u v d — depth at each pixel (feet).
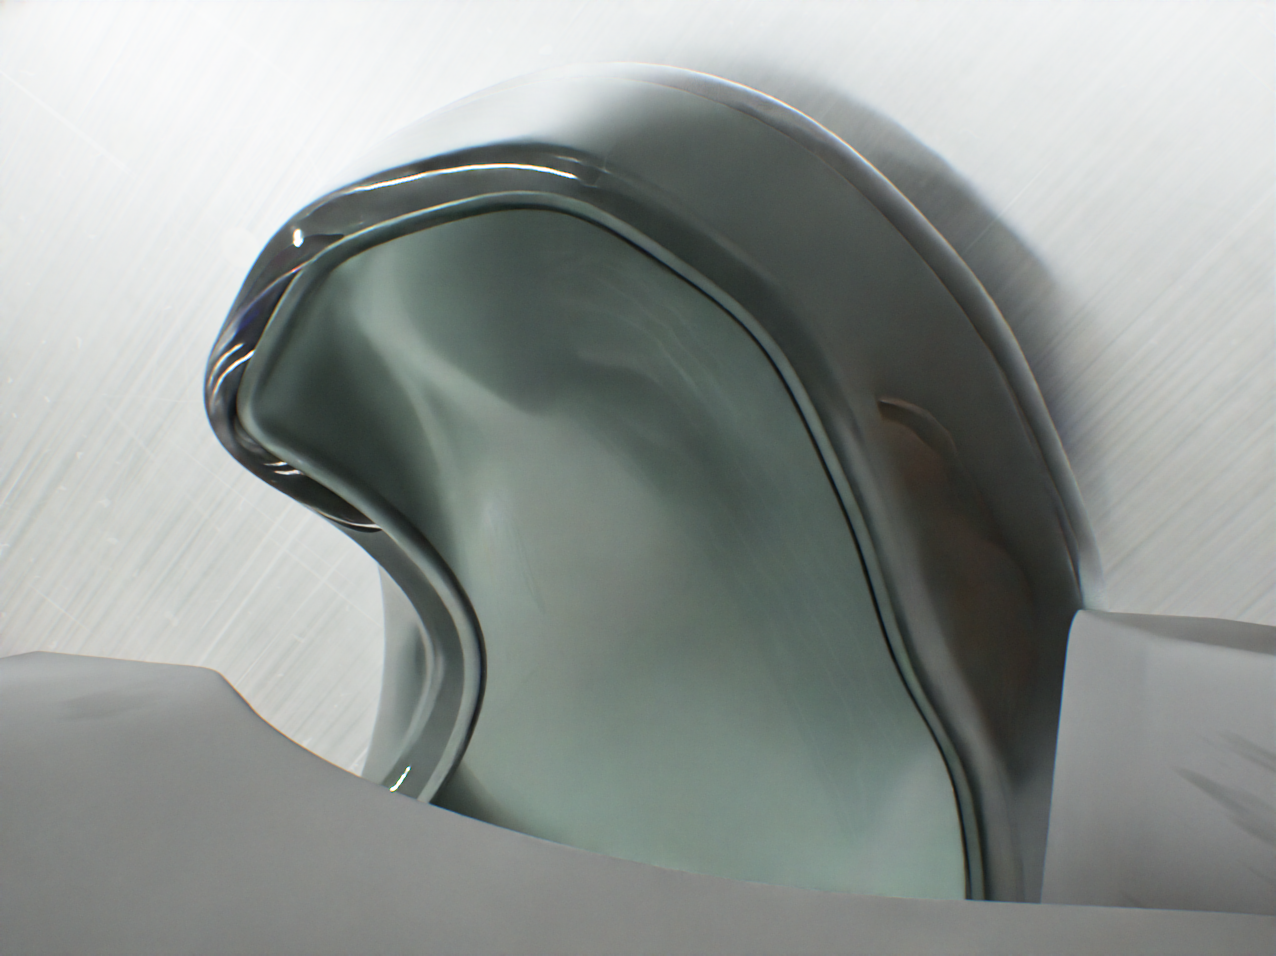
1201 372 0.806
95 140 0.888
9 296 0.938
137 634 1.010
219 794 0.255
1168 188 0.776
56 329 0.939
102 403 0.952
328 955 0.207
